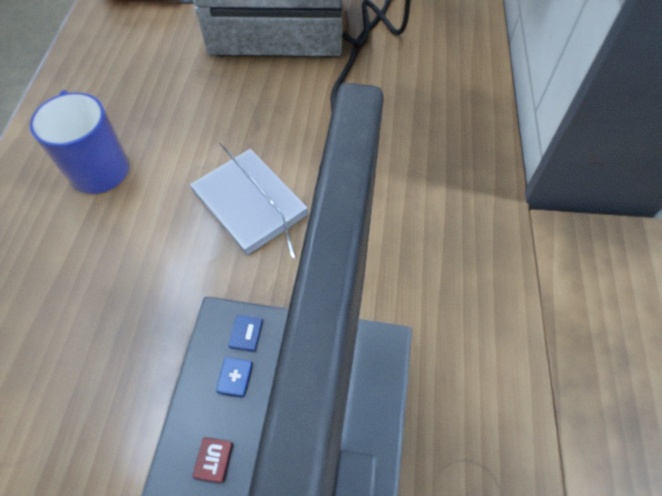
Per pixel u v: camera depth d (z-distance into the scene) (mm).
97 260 604
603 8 479
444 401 520
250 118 717
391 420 476
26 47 2218
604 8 477
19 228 626
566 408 516
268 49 757
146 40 800
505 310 570
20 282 589
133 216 635
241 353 509
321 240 225
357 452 384
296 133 702
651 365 538
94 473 488
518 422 510
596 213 649
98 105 599
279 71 764
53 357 545
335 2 690
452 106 727
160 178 664
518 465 490
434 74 760
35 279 591
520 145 691
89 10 838
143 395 524
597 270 595
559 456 495
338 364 199
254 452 463
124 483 483
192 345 513
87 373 536
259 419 477
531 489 479
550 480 483
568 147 553
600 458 493
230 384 489
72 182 635
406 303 575
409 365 539
